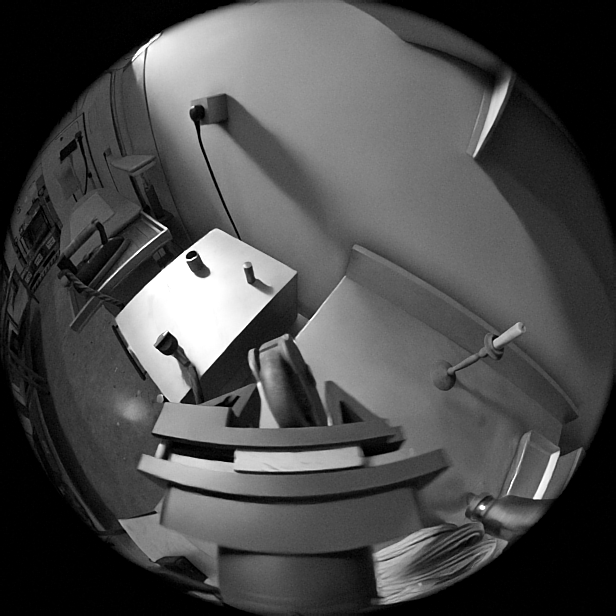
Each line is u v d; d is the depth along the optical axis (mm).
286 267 491
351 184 315
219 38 133
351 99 201
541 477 154
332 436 61
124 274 432
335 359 345
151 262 774
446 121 159
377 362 345
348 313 393
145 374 1007
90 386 978
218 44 150
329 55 150
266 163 373
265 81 222
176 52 155
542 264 184
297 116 261
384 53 118
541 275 193
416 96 154
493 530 77
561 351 211
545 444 197
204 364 360
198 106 259
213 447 59
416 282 338
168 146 486
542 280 196
